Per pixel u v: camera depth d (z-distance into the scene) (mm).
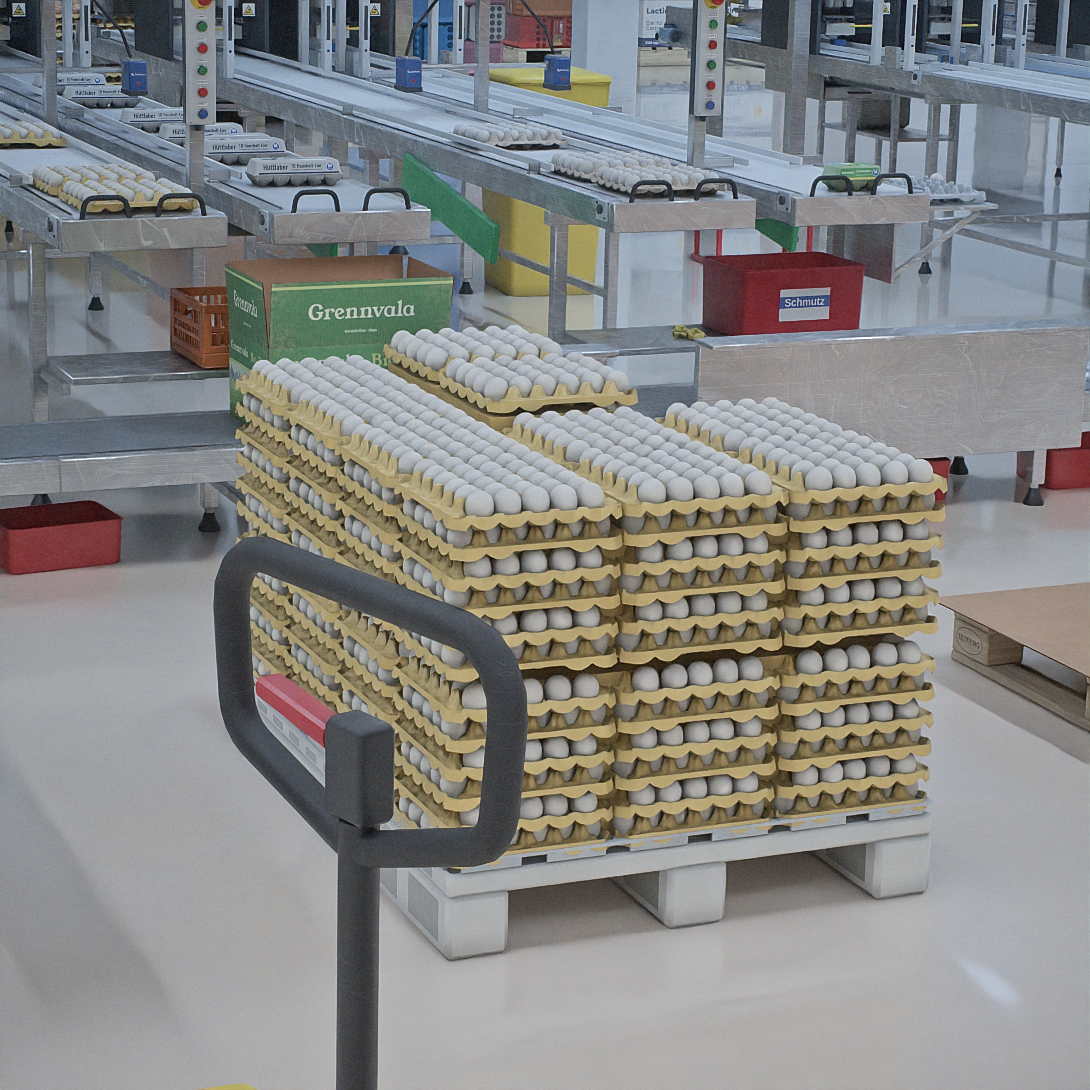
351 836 2112
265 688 2182
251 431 5355
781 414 4987
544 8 21358
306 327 6769
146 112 8604
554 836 4539
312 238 7027
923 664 4721
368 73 10728
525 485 4416
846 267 7858
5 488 6525
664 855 4605
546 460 4583
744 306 7769
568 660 4452
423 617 1999
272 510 5199
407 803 4650
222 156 7847
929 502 4685
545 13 21371
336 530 4857
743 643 4572
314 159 7478
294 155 7887
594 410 4994
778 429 4914
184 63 7263
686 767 4614
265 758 2196
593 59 17222
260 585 5309
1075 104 10528
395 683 4711
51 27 8796
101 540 6800
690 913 4652
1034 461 7642
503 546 4358
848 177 7622
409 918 4643
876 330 7343
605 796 4601
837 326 7901
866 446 4806
